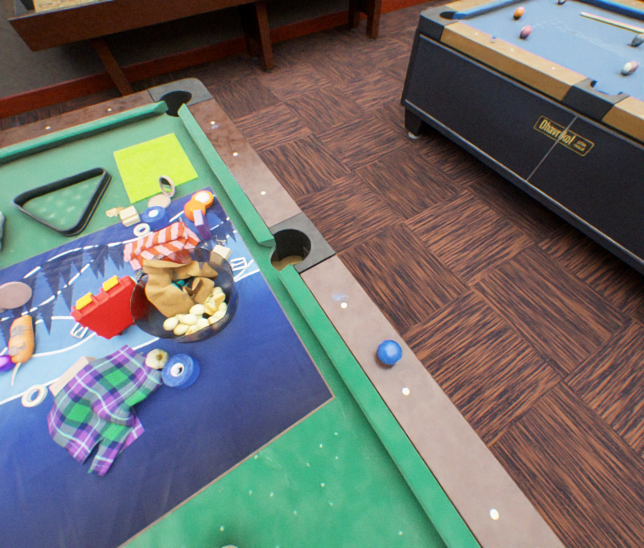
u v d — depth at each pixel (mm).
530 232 1851
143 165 1085
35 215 919
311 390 659
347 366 647
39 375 684
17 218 955
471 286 1648
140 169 1073
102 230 921
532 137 1538
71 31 1981
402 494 558
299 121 2547
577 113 1325
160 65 2978
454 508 514
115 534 531
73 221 945
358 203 2007
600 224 1456
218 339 725
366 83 2885
